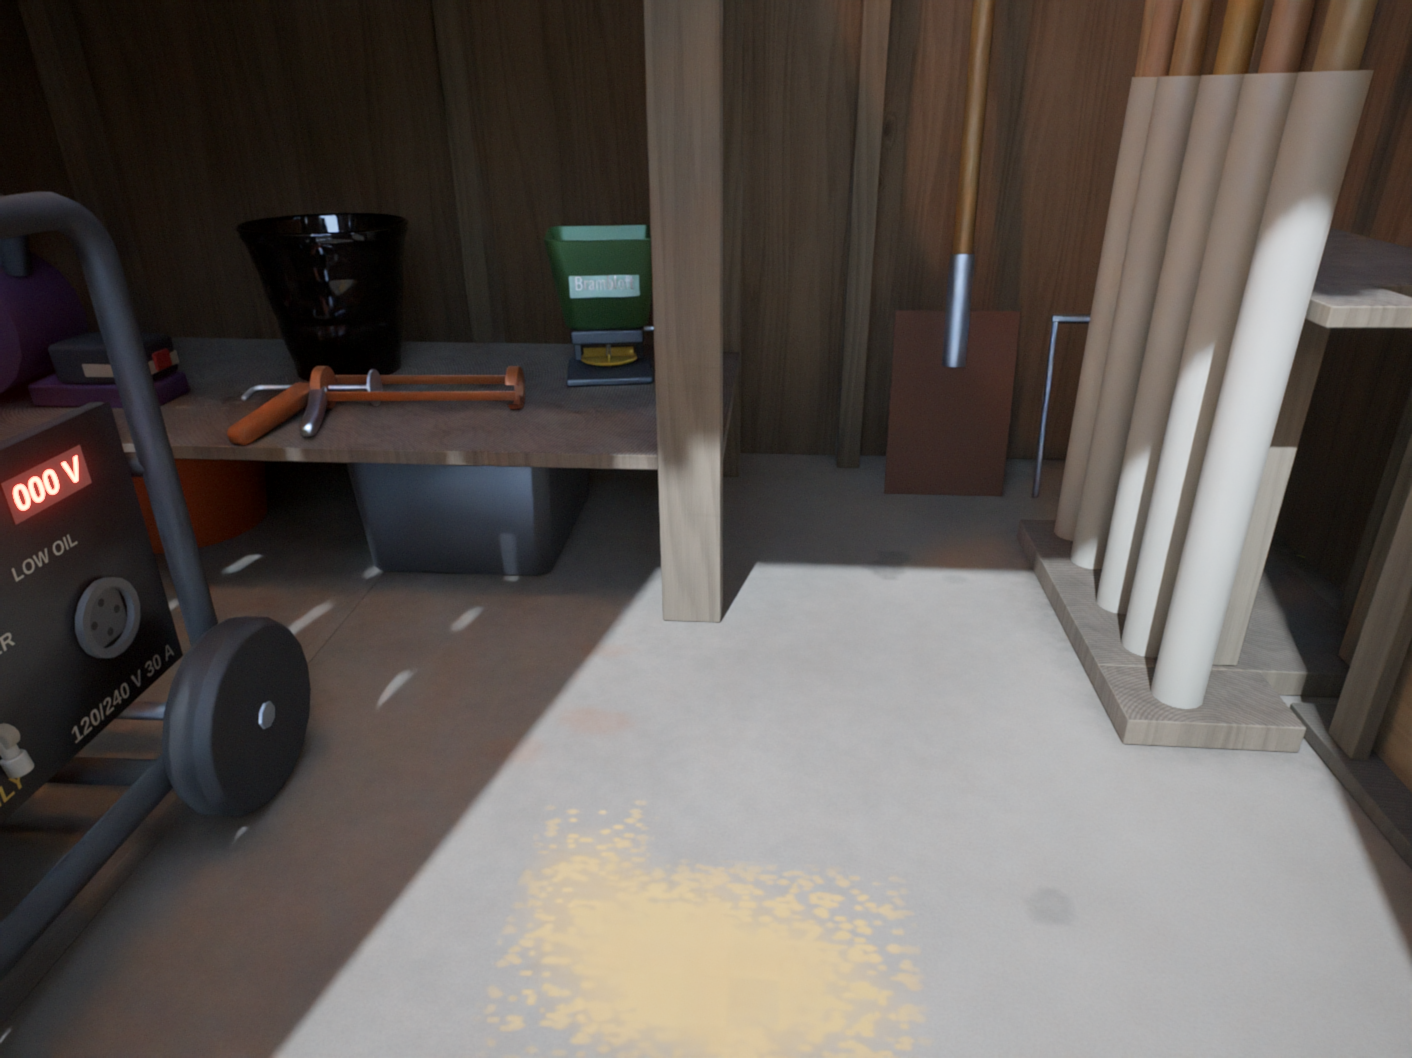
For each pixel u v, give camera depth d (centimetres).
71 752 69.9
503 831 80.8
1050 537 125.6
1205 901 73.7
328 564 126.4
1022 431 158.3
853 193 138.8
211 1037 63.8
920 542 131.3
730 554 128.3
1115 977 67.4
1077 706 96.5
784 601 116.5
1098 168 140.5
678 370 99.1
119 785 78.9
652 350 146.3
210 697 74.5
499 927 71.6
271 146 148.2
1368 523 103.0
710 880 75.6
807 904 73.4
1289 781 86.2
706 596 110.4
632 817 82.2
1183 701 90.8
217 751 75.1
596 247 120.0
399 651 106.7
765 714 95.5
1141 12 131.9
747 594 118.1
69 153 145.3
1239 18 83.3
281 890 75.2
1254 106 77.8
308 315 124.8
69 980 68.1
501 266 153.3
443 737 92.5
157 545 129.2
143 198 153.2
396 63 141.8
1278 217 73.1
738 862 77.3
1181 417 89.2
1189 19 93.1
